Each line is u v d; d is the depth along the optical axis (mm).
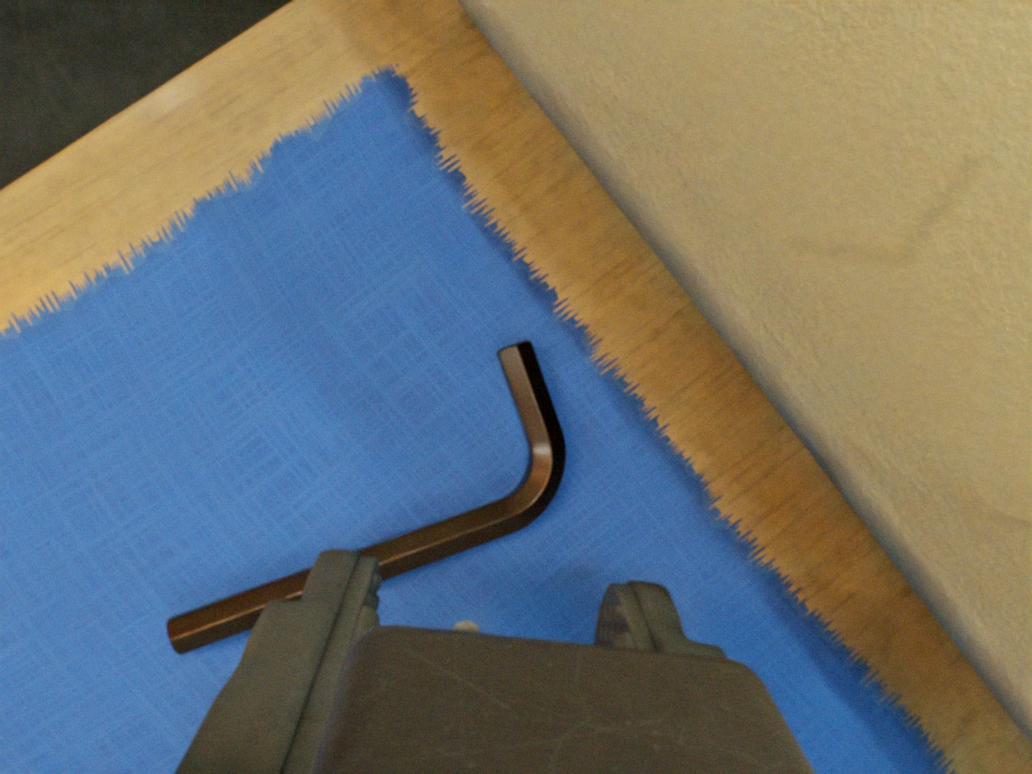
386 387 245
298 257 245
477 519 236
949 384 120
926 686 260
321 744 51
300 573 231
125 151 241
